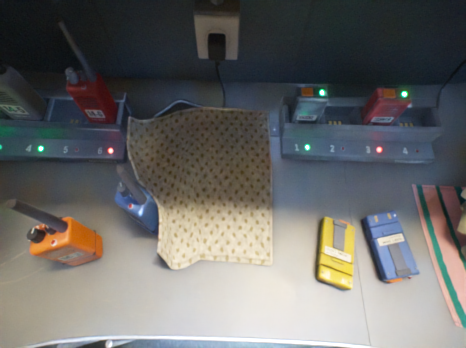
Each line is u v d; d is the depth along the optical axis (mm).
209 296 526
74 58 653
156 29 577
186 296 526
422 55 624
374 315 522
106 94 535
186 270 541
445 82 666
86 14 556
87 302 522
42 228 438
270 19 551
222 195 587
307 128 584
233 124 646
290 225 573
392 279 526
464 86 691
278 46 605
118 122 573
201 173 600
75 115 625
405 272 517
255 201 584
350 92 685
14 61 675
